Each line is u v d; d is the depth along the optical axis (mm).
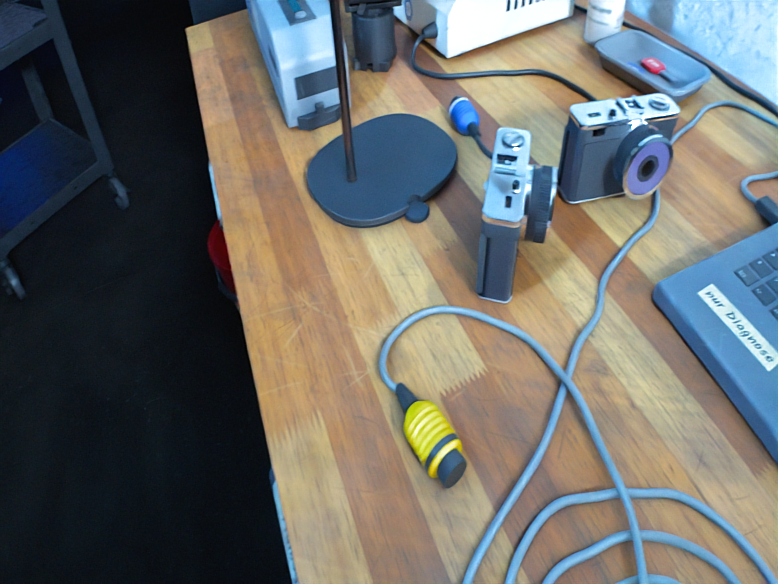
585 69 622
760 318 334
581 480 294
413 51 657
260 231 471
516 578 264
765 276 357
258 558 1123
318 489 306
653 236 421
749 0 598
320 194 481
